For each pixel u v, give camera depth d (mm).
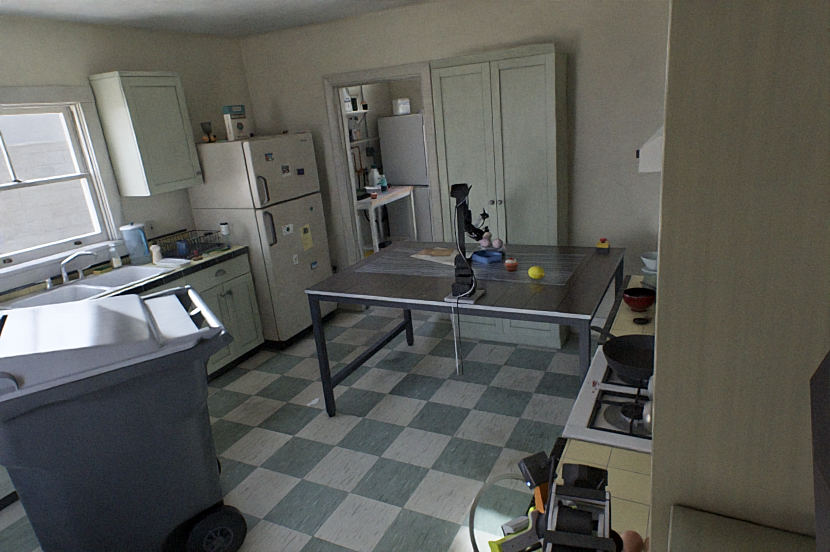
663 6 3397
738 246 189
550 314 2546
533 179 3738
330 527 2550
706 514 221
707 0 172
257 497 2801
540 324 4047
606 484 759
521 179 3776
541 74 3509
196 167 4164
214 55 4662
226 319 4098
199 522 2326
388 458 2998
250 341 4342
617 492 1309
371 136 6894
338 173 4846
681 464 222
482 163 3868
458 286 2786
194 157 4144
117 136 3790
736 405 205
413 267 3441
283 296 4380
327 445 3172
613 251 3366
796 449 201
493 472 2805
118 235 3963
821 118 168
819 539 72
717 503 220
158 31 4183
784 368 194
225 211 4279
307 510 2673
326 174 4926
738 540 208
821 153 171
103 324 2165
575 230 4058
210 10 3623
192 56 4468
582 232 4039
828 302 182
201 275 3871
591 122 3781
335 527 2546
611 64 3619
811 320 186
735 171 182
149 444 2093
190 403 2136
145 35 4099
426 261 3544
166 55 4259
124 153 3812
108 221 3935
